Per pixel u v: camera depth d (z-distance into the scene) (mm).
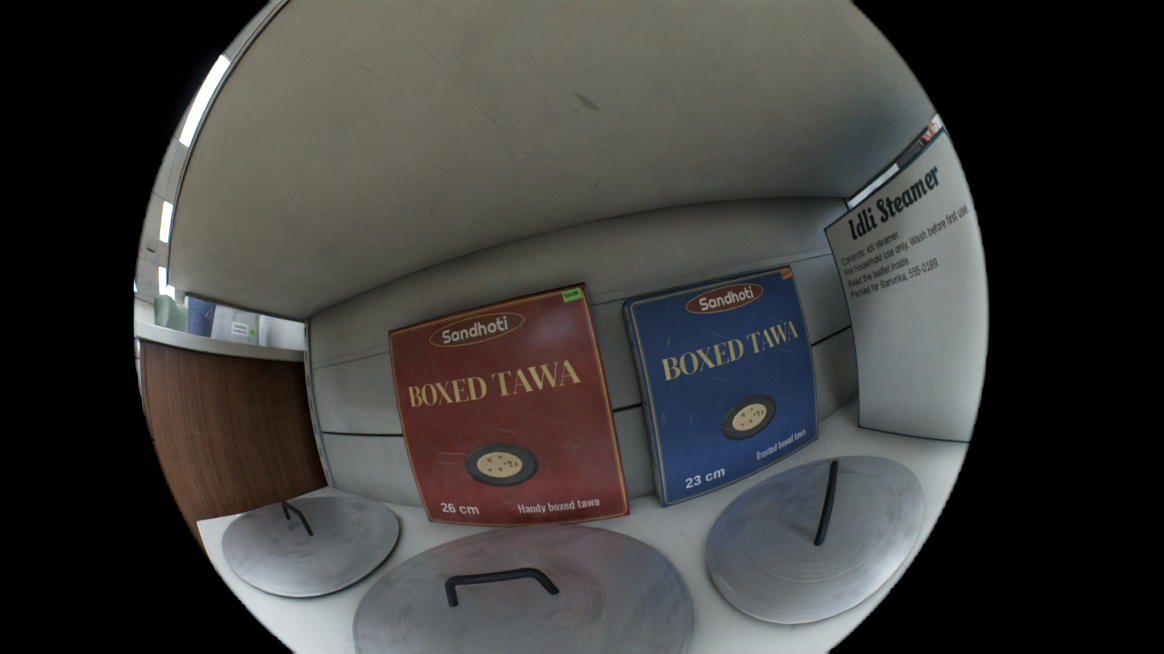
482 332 291
